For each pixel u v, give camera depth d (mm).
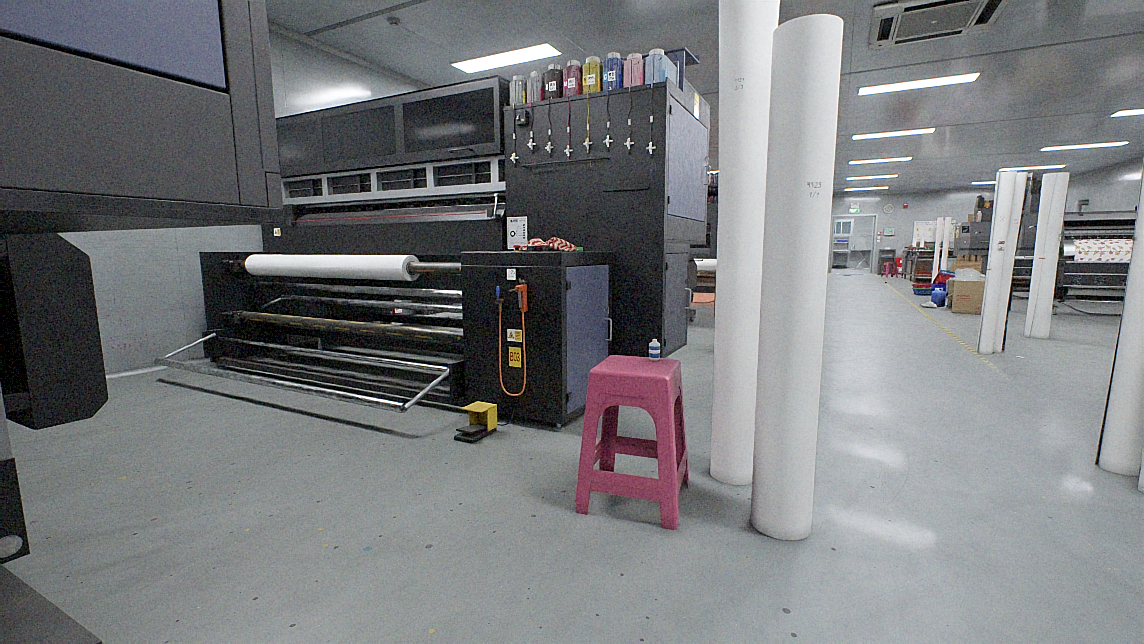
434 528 1622
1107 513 1705
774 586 1339
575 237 2998
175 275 3858
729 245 1819
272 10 4140
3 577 968
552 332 2402
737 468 1908
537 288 2410
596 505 1765
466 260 2585
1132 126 8133
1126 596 1298
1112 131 8477
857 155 10597
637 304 2870
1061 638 1158
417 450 2253
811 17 1351
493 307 2543
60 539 1564
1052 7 4118
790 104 1401
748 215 1782
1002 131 8460
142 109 545
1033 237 6833
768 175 1490
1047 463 2103
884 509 1734
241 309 3976
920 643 1144
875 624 1203
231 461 2140
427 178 3511
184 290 3918
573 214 2985
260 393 3157
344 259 3265
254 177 653
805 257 1433
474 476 1993
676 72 2852
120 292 3567
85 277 1344
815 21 1350
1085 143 9439
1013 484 1916
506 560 1454
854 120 7717
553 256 2349
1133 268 1940
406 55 5103
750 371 1863
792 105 1398
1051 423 2584
